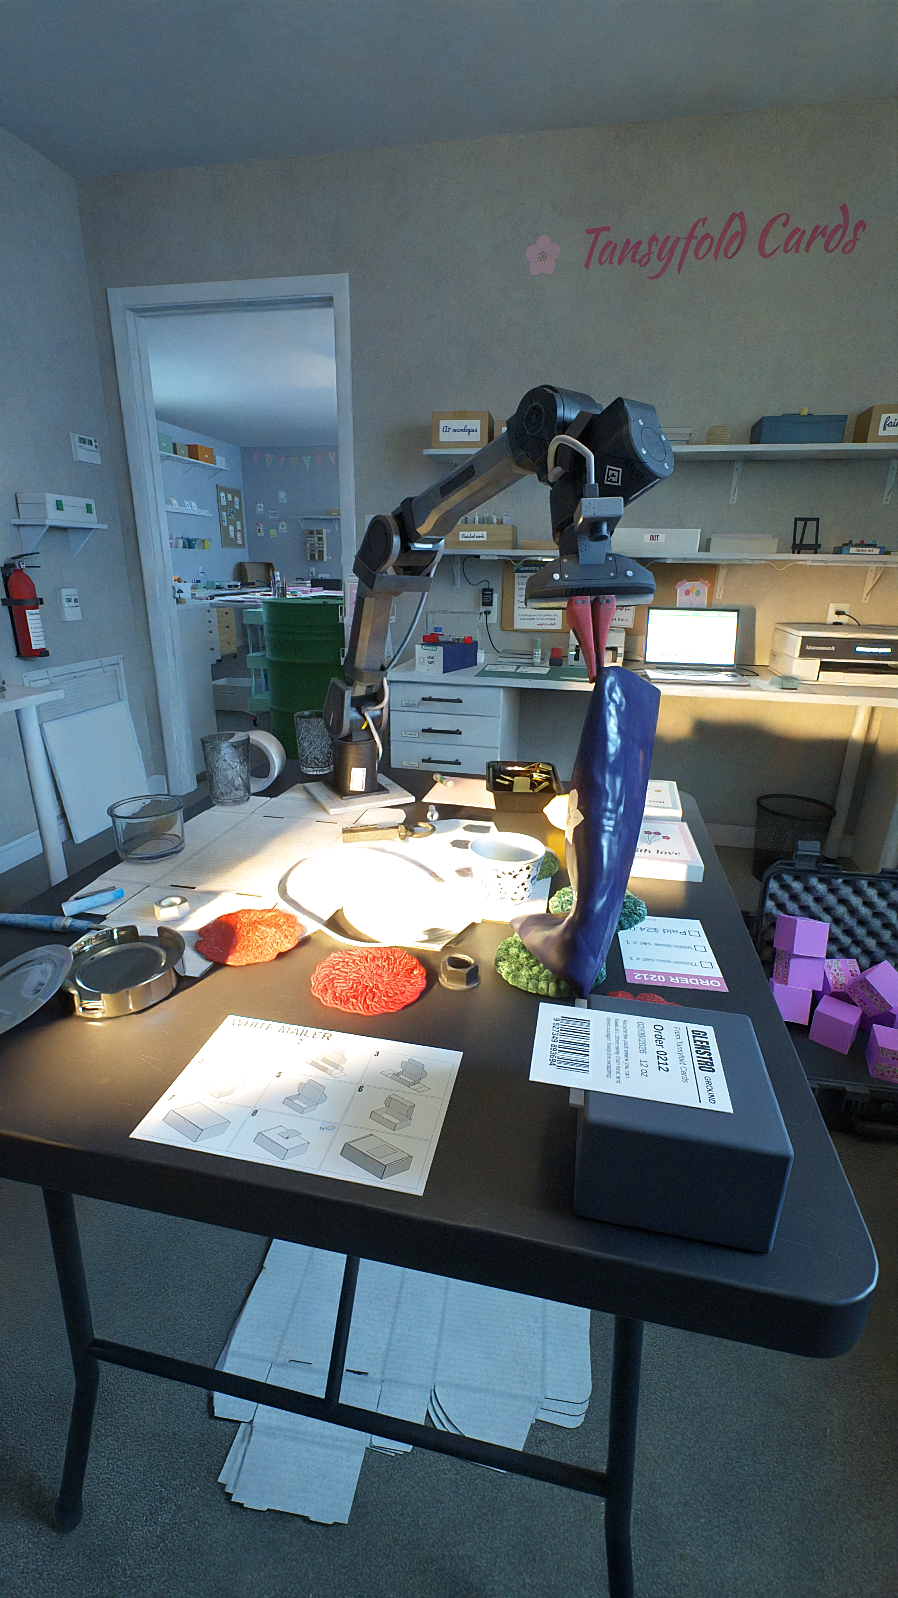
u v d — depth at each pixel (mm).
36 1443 887
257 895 766
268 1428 900
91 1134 448
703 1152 363
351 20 1770
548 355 2407
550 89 2013
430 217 2347
